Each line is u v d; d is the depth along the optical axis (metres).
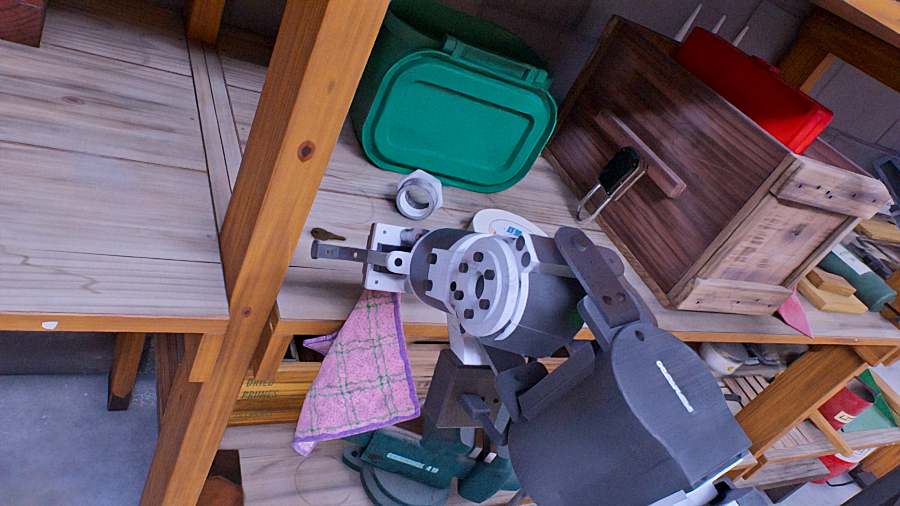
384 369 0.521
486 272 0.307
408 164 0.803
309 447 0.608
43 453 1.183
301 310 0.543
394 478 0.902
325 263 0.607
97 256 0.493
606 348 0.278
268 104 0.471
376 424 0.530
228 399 0.600
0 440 1.169
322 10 0.385
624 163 0.864
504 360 0.354
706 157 0.810
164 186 0.592
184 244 0.544
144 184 0.582
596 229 0.946
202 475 0.672
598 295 0.290
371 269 0.422
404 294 0.623
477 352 0.367
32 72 0.641
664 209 0.858
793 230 0.818
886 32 0.691
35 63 0.655
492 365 0.348
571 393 0.290
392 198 0.757
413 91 0.748
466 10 1.082
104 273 0.483
